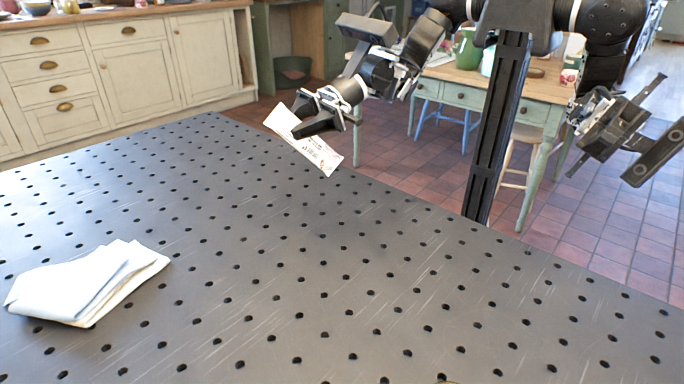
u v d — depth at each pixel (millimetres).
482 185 941
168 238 694
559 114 1637
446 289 597
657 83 496
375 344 511
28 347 497
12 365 475
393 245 686
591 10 644
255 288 593
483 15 750
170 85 2989
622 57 690
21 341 505
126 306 565
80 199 798
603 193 2362
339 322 541
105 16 2451
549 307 568
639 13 611
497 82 825
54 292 556
